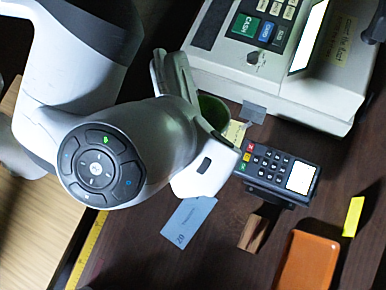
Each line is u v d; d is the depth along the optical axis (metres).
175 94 0.456
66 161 0.275
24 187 1.002
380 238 0.760
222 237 0.813
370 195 0.791
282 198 0.764
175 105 0.378
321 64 0.651
